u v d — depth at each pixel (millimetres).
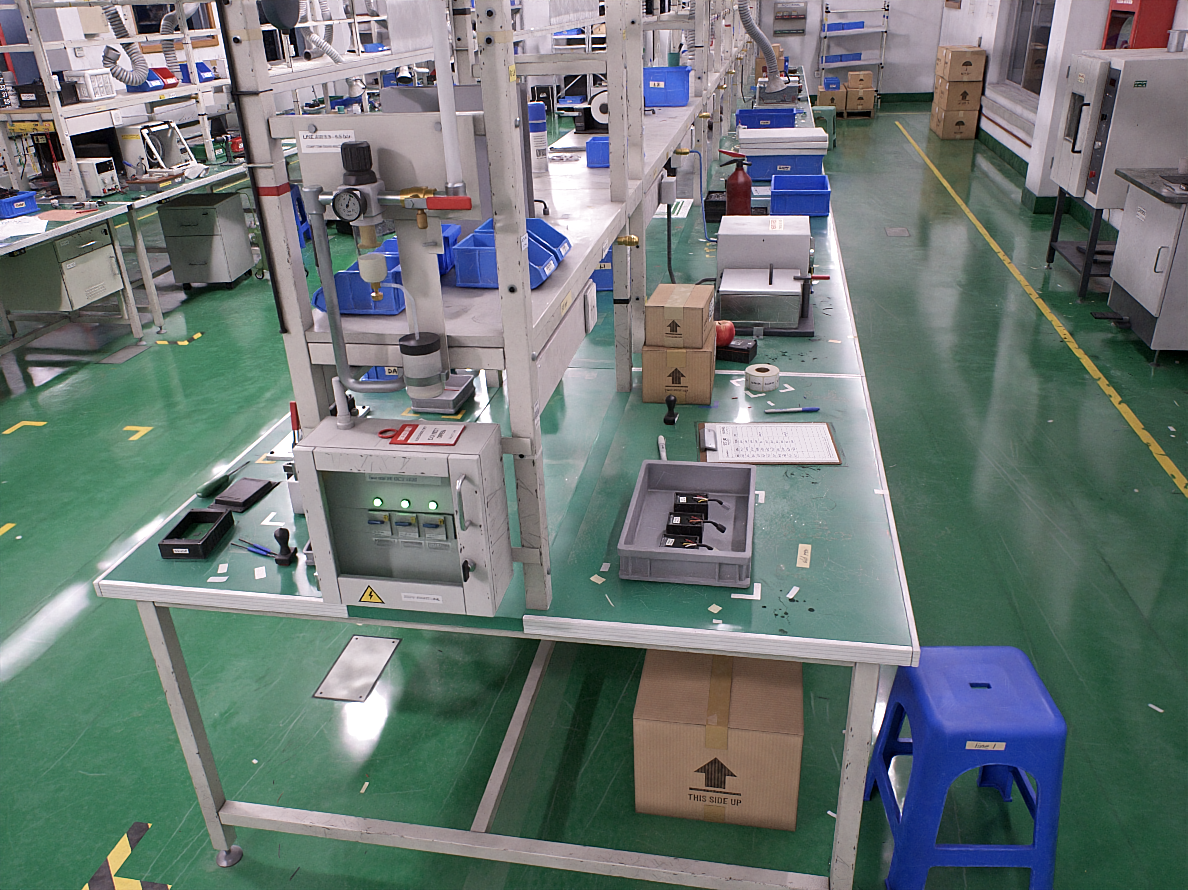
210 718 2595
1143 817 2168
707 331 2434
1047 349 4872
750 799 2148
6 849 2215
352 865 2135
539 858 1944
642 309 2724
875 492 1975
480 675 2714
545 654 2527
